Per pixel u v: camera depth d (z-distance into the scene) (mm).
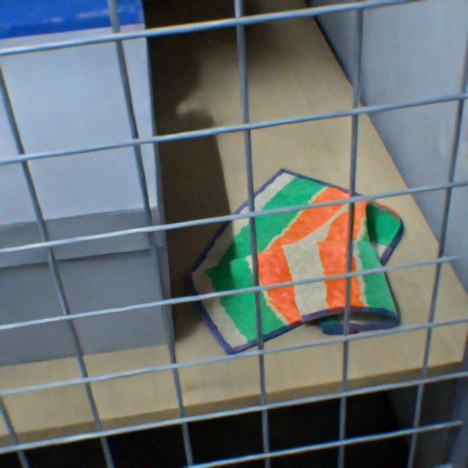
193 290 559
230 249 601
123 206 454
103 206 456
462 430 517
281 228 616
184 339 536
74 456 824
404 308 543
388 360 509
